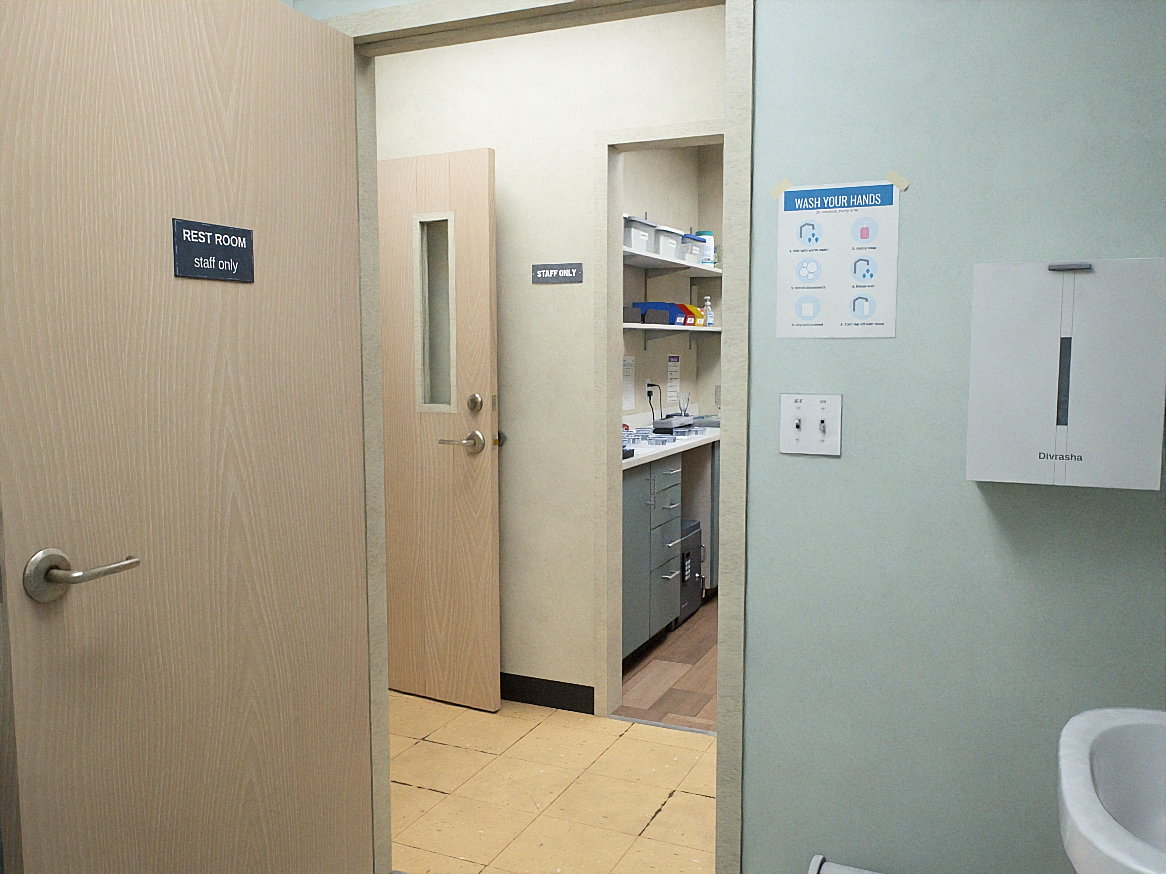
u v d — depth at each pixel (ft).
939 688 5.811
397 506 12.124
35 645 4.842
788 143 5.895
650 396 17.437
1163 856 3.190
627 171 16.233
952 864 5.871
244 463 6.169
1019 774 5.668
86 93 5.000
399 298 11.826
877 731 5.987
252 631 6.293
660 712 11.723
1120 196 5.198
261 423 6.301
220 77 5.860
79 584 5.067
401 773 10.074
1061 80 5.264
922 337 5.675
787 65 5.856
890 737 5.958
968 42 5.436
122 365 5.270
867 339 5.805
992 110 5.417
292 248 6.520
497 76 11.464
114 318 5.211
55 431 4.904
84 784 5.140
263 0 6.178
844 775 6.097
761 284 6.039
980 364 5.225
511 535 11.940
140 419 5.395
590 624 11.597
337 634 7.133
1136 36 5.103
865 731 6.018
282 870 6.654
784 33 5.847
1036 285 5.079
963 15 5.435
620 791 9.662
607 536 11.370
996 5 5.362
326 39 6.772
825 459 5.971
